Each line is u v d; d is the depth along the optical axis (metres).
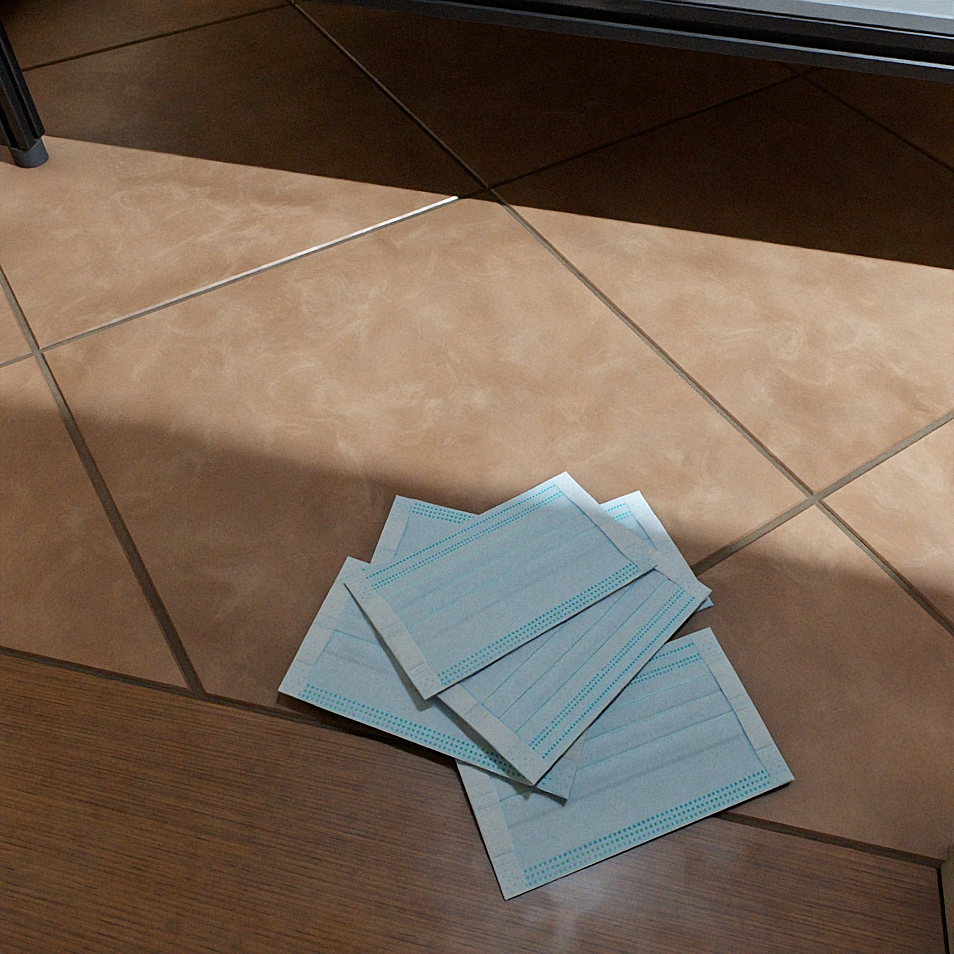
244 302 0.702
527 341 0.686
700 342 0.692
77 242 0.740
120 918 0.431
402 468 0.606
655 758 0.480
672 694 0.500
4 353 0.660
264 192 0.791
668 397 0.655
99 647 0.517
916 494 0.607
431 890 0.443
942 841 0.466
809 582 0.561
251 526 0.573
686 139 0.867
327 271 0.729
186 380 0.649
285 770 0.477
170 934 0.427
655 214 0.791
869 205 0.811
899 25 0.563
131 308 0.694
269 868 0.447
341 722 0.494
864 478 0.614
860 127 0.891
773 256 0.760
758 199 0.810
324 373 0.658
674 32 0.595
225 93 0.890
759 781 0.476
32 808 0.461
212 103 0.878
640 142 0.861
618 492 0.599
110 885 0.439
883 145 0.873
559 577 0.539
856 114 0.906
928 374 0.679
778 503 0.598
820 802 0.477
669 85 0.929
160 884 0.441
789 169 0.842
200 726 0.490
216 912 0.434
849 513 0.595
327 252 0.743
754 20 0.578
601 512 0.573
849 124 0.894
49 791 0.466
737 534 0.582
